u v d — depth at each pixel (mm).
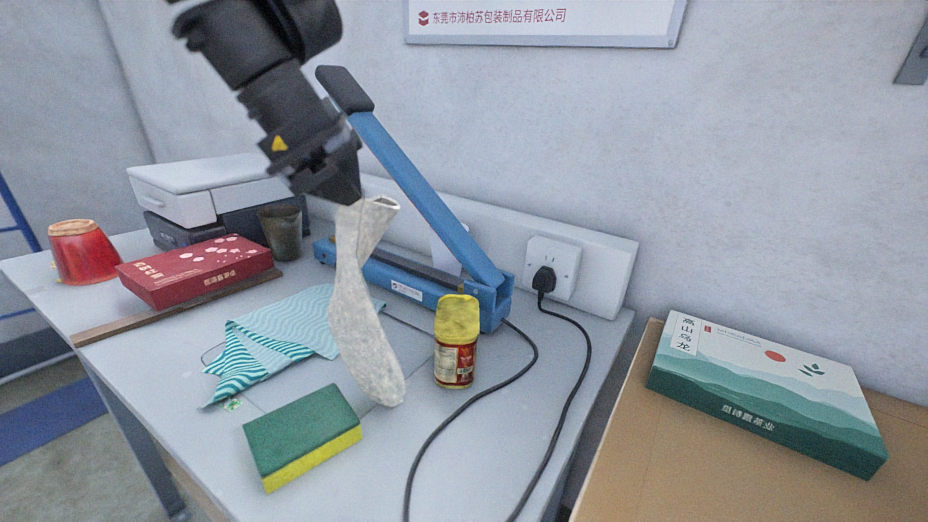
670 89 549
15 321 1464
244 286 673
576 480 952
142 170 720
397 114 838
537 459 408
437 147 812
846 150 475
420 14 713
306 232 890
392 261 685
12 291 1434
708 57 513
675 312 612
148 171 717
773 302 577
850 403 454
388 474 384
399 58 782
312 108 291
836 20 442
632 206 638
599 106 609
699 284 625
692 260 617
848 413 440
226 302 638
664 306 670
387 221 415
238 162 820
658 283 661
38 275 682
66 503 1111
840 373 501
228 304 633
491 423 447
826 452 420
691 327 576
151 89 1432
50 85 1364
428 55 743
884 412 500
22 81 1310
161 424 422
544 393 495
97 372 500
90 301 620
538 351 570
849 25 438
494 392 491
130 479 1178
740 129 523
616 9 544
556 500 893
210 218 703
